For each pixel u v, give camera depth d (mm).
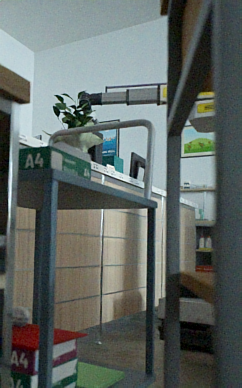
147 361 1309
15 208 744
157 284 3080
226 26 314
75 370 1037
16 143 749
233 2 314
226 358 295
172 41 785
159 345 2302
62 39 7816
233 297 297
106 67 7465
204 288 516
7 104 733
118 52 7356
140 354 2092
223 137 308
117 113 7271
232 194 303
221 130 309
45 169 842
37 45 8092
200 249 5737
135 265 2725
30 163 930
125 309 2575
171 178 765
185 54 728
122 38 7335
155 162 6820
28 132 8192
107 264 2370
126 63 7253
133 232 2705
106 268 2357
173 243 754
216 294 310
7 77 710
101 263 2300
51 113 8049
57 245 1924
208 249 5682
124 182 2594
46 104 8132
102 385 1150
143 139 6967
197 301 2210
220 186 306
